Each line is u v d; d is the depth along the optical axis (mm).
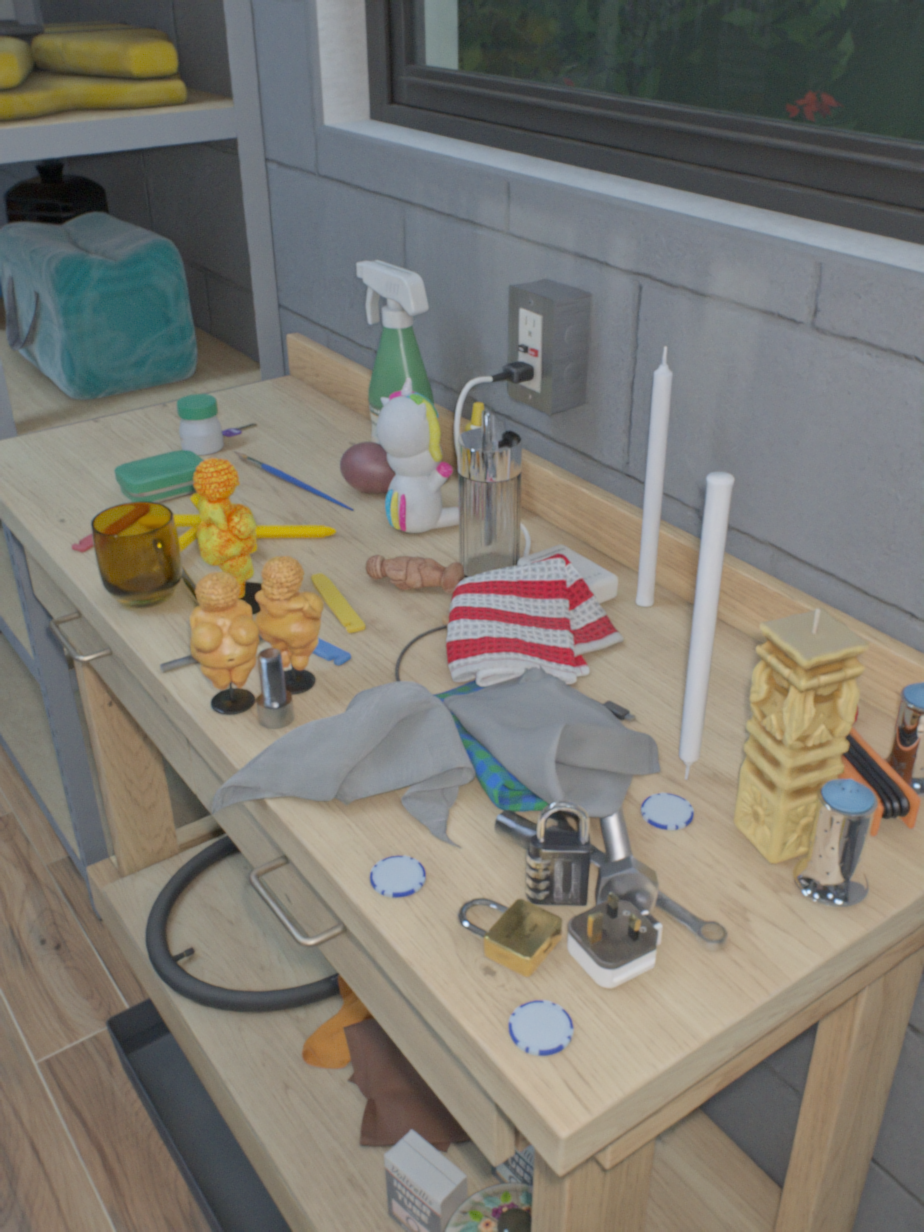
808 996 764
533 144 1273
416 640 1086
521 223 1212
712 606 824
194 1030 1544
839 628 771
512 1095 684
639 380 1138
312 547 1251
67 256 1601
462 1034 718
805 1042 1240
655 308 1090
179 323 1716
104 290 1618
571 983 739
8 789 2318
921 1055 1103
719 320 1030
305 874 871
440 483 1251
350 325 1570
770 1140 1348
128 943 1735
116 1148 1642
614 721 967
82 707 2401
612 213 1098
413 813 866
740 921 784
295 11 1444
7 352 1878
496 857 838
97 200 2045
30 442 1505
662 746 949
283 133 1561
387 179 1391
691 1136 1406
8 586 1999
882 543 959
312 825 869
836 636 763
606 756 901
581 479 1252
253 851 1067
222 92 1668
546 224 1180
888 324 891
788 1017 759
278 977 1621
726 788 903
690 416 1096
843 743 795
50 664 1750
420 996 756
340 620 1114
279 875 1025
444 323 1385
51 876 2109
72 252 1610
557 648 1041
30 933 1990
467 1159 1382
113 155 2083
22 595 1692
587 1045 699
